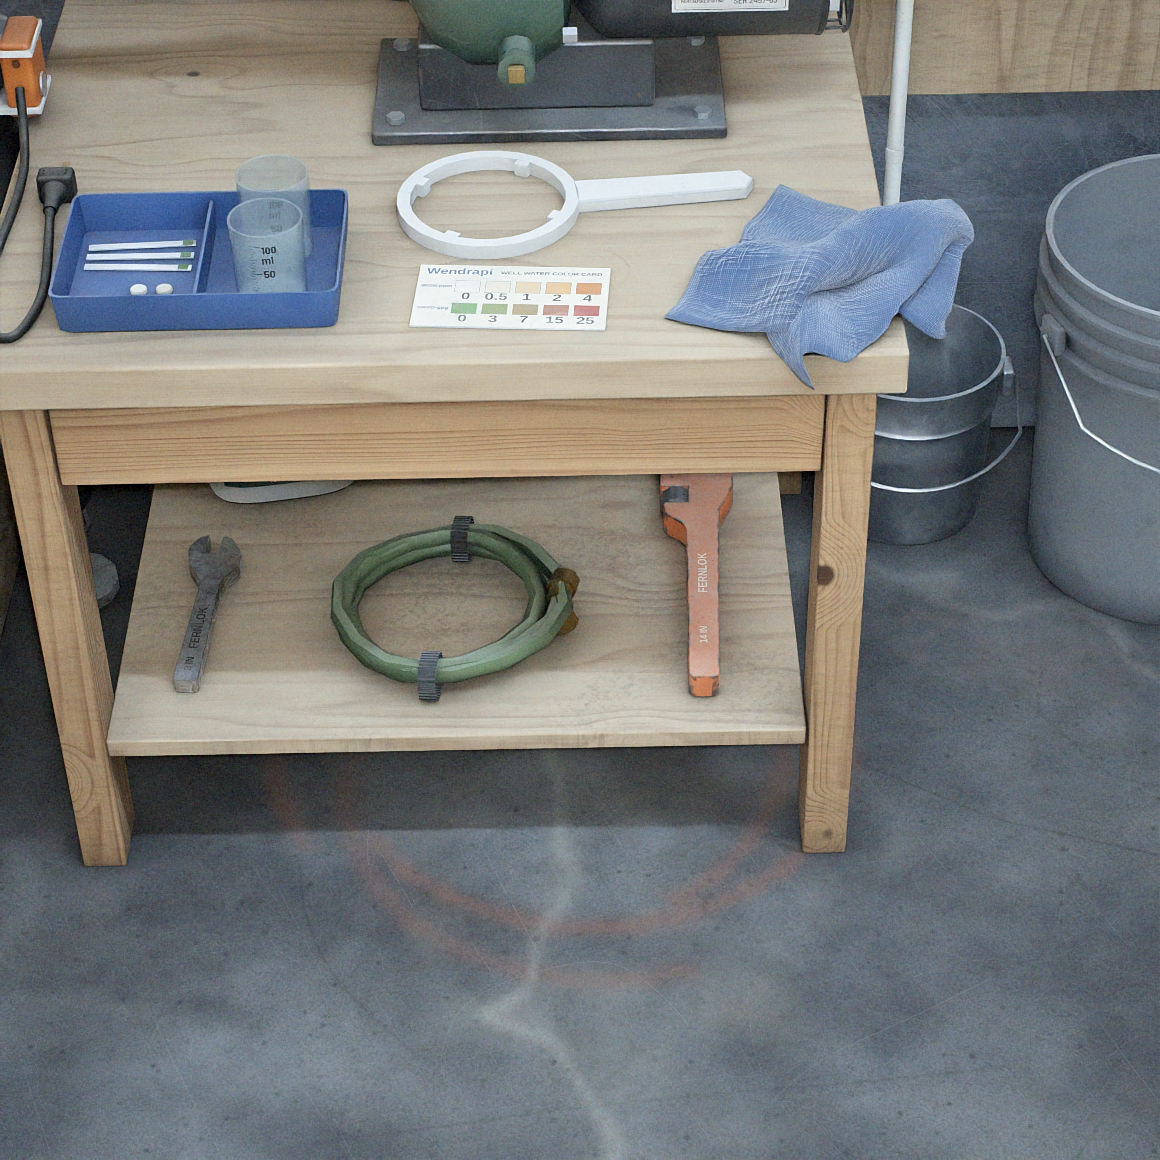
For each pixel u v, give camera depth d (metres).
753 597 2.362
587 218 2.107
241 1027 2.175
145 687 2.282
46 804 2.382
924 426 2.545
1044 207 2.618
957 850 2.318
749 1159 2.061
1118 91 2.535
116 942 2.250
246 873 2.311
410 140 2.198
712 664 2.252
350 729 2.236
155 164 2.184
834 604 2.132
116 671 2.522
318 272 2.048
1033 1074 2.122
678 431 2.025
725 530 2.437
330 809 2.371
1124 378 2.378
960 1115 2.091
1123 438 2.420
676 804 2.369
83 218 2.091
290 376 1.962
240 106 2.257
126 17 2.386
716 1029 2.164
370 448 2.033
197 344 1.978
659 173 2.159
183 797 2.386
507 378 1.965
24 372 1.957
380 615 2.351
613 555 2.411
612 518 2.454
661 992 2.196
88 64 2.319
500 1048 2.153
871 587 2.600
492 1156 2.068
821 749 2.236
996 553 2.638
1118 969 2.208
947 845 2.323
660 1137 2.080
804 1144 2.072
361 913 2.272
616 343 1.970
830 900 2.274
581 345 1.969
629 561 2.404
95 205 2.087
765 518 2.450
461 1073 2.133
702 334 1.977
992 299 2.688
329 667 2.298
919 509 2.618
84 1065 2.146
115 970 2.226
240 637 2.331
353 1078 2.131
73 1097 2.121
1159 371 2.342
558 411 2.012
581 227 2.097
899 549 2.645
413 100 2.236
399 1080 2.128
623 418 2.017
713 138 2.202
